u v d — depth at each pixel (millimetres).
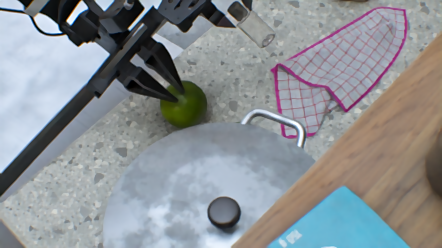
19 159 1009
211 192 650
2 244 1573
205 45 1101
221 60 1085
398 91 572
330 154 542
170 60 934
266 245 504
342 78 1046
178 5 827
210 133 700
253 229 511
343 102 1027
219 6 2258
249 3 883
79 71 1075
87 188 973
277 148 688
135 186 669
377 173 532
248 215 636
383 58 1075
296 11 1134
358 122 557
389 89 573
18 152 1002
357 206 484
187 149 686
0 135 1018
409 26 1113
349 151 543
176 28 2214
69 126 1739
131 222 646
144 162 686
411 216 512
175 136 703
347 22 1119
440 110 561
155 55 924
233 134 698
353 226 476
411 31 1107
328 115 1026
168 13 808
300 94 1044
